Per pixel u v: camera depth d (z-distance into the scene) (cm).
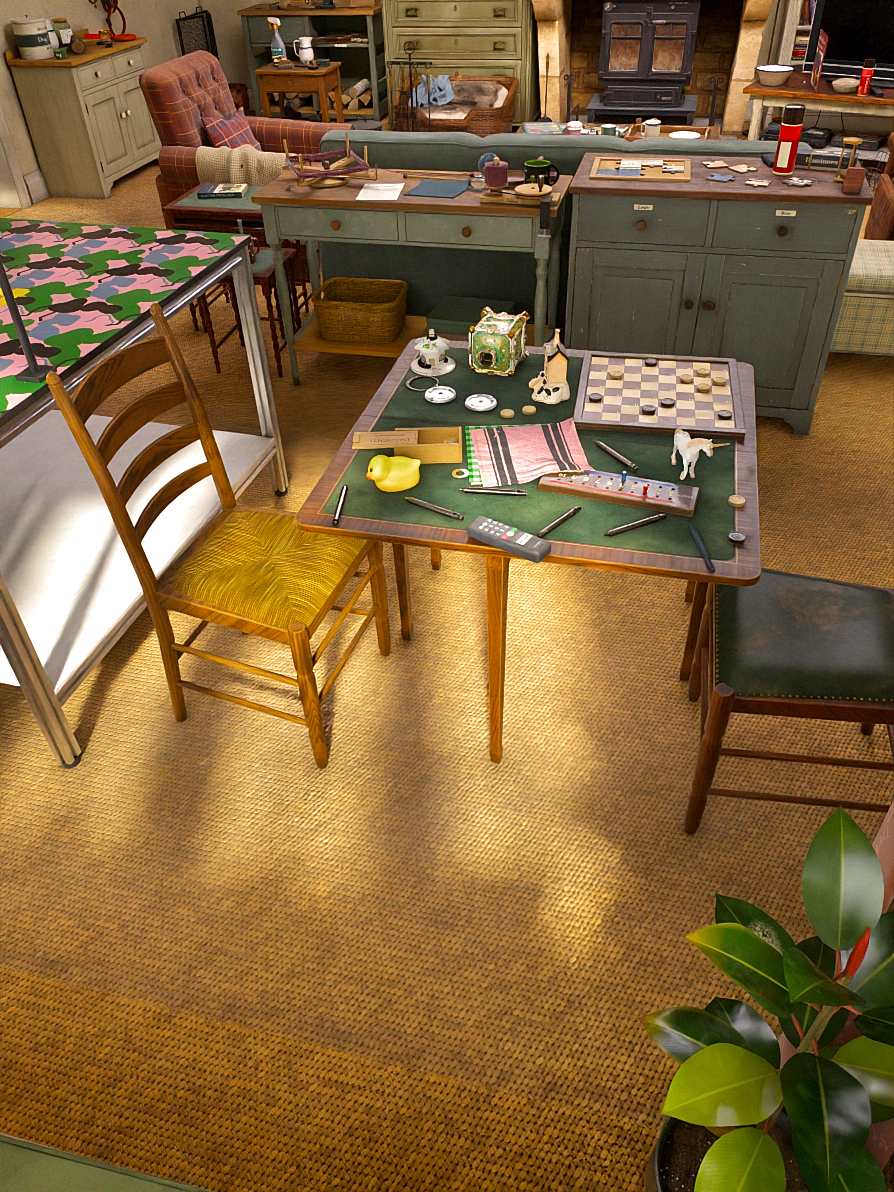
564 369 198.6
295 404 358.6
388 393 207.4
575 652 242.5
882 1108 109.7
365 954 177.2
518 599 260.5
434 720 224.8
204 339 410.7
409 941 179.1
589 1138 150.7
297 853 195.8
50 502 265.3
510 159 339.5
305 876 191.3
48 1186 103.9
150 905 187.0
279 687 235.5
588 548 159.0
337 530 166.2
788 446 322.3
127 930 182.8
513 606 258.1
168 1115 155.4
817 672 169.0
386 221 317.9
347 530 165.7
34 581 235.8
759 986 91.1
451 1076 159.0
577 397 199.6
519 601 259.7
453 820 201.3
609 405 197.4
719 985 170.3
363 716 226.6
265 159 424.9
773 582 189.8
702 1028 114.9
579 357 219.1
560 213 330.0
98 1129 154.0
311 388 369.2
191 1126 153.9
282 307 349.5
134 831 201.6
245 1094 157.7
